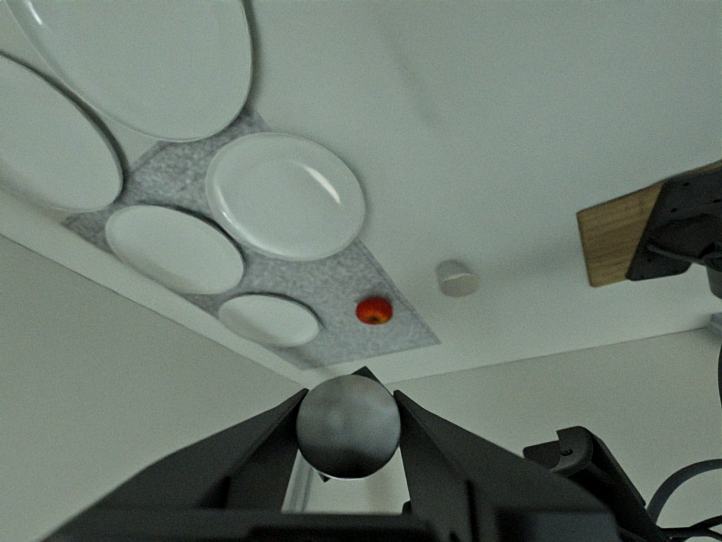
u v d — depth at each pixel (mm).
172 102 255
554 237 352
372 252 389
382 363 642
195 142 287
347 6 208
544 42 216
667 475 353
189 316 542
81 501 335
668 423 393
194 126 266
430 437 67
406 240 370
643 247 332
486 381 589
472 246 370
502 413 518
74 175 320
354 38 221
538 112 251
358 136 276
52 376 373
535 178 297
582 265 383
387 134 273
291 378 740
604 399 456
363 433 86
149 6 209
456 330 522
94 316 450
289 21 216
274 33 222
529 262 385
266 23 218
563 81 233
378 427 87
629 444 395
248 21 218
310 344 589
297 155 283
